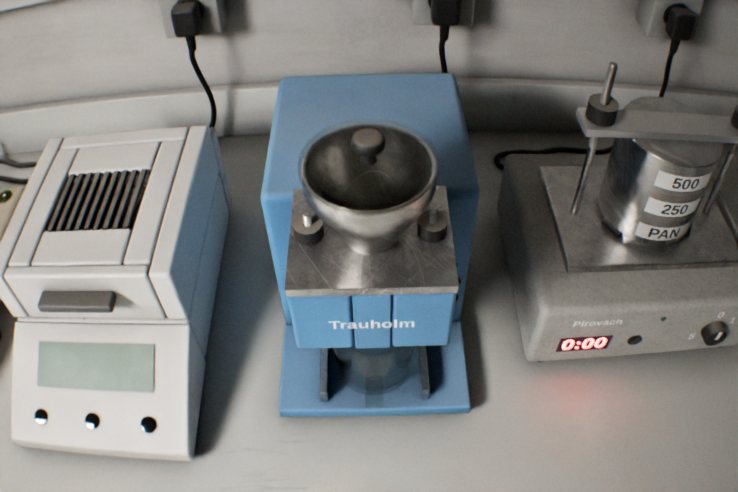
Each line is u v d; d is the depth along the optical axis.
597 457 0.559
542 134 0.872
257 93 0.820
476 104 0.842
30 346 0.565
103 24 0.739
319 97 0.596
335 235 0.468
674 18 0.672
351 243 0.436
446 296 0.445
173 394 0.555
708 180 0.520
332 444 0.577
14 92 0.806
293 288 0.436
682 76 0.816
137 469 0.554
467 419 0.592
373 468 0.561
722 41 0.765
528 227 0.619
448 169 0.526
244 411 0.599
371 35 0.778
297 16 0.753
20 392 0.553
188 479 0.550
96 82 0.809
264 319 0.671
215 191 0.691
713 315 0.568
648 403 0.594
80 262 0.530
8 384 0.610
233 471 0.557
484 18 0.759
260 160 0.840
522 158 0.686
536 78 0.829
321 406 0.580
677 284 0.568
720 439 0.560
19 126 0.833
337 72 0.820
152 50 0.778
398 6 0.746
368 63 0.811
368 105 0.586
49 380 0.555
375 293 0.441
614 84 0.824
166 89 0.824
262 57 0.798
